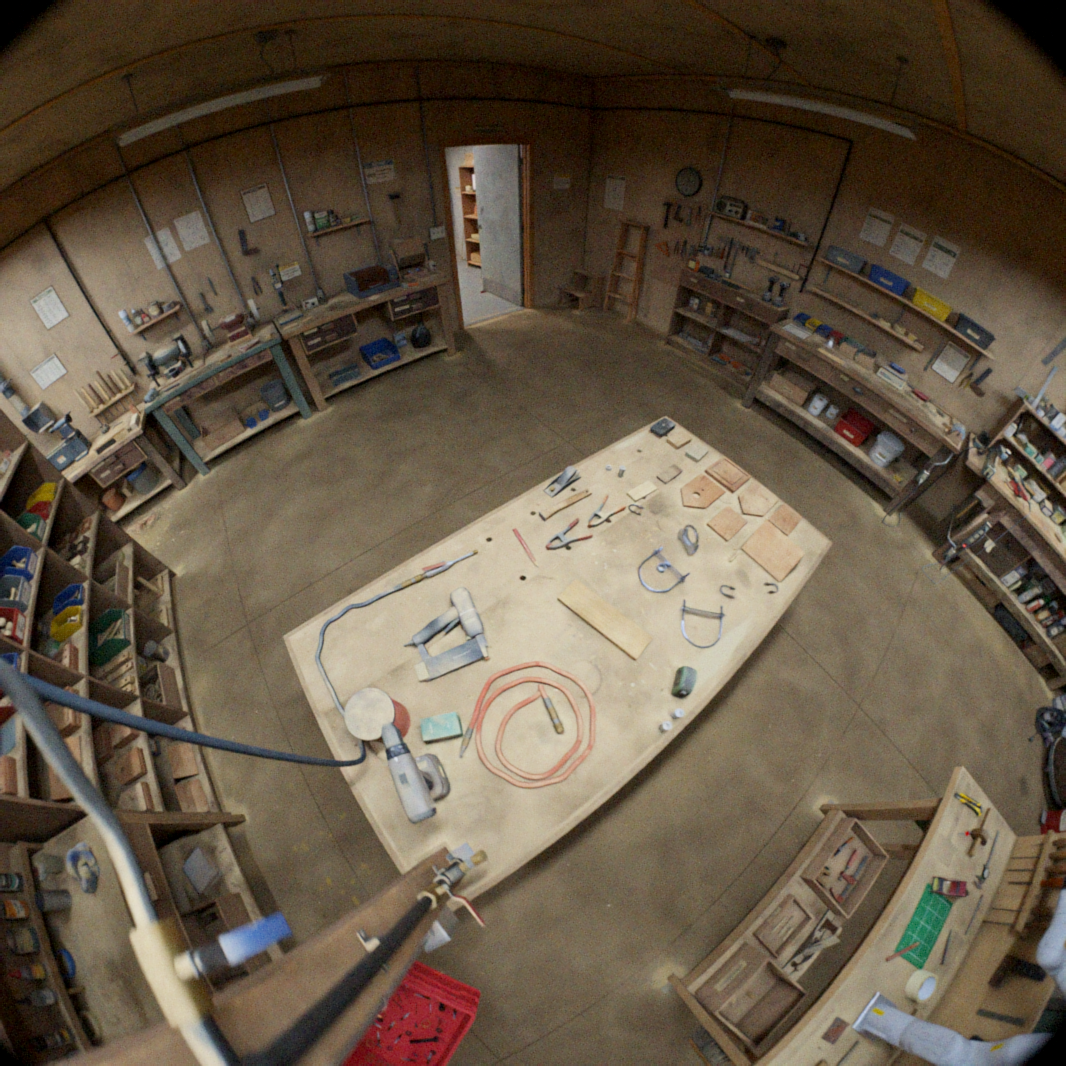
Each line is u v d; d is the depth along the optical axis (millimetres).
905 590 2026
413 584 1184
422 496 2543
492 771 859
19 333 1232
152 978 72
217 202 1748
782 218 2221
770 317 2708
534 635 1084
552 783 841
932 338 1799
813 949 830
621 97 2356
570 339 3883
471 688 996
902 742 1462
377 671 1020
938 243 1359
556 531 1296
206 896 981
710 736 1630
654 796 1488
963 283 1370
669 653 1040
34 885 409
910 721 1521
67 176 839
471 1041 832
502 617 1118
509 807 817
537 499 1380
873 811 1028
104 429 2105
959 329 1488
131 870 111
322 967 203
